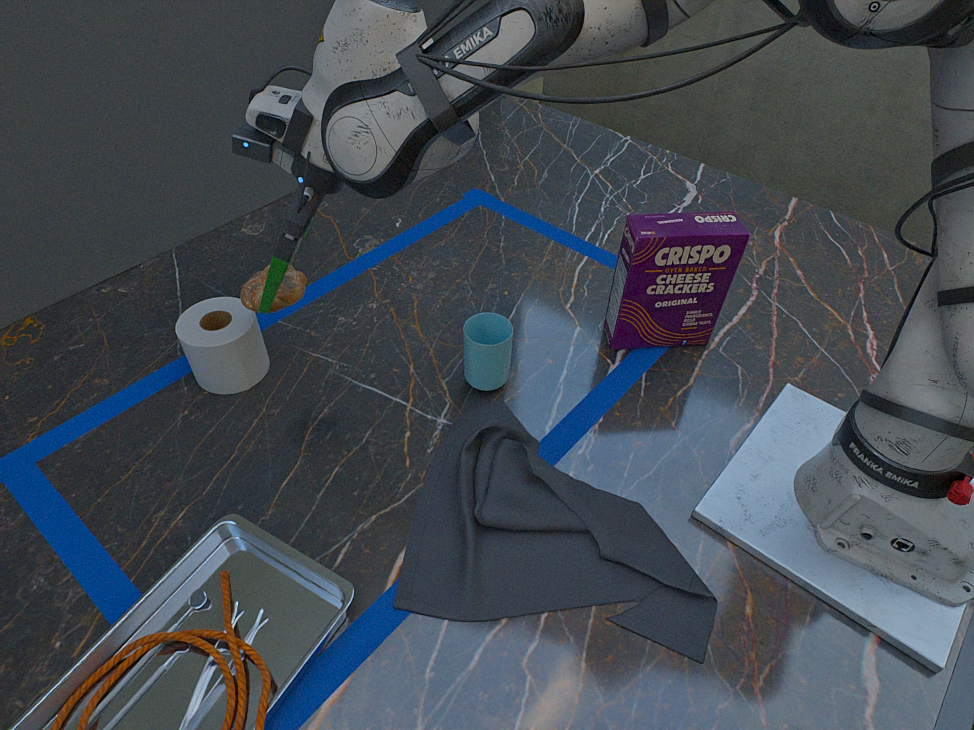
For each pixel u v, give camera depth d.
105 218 1.062
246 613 0.707
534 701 0.651
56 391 0.931
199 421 0.897
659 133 3.156
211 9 1.029
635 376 0.977
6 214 0.949
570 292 1.118
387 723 0.634
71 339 1.008
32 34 0.868
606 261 1.183
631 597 0.728
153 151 1.069
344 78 0.616
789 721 0.643
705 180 1.403
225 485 0.824
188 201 1.161
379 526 0.787
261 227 1.238
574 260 1.184
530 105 1.655
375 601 0.721
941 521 0.691
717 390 0.961
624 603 0.725
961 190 0.500
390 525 0.789
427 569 0.747
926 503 0.691
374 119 0.533
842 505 0.731
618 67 3.111
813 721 0.643
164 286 1.105
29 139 0.925
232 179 1.207
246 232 1.225
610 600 0.725
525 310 1.081
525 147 1.492
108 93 0.974
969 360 0.512
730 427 0.911
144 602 0.684
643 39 0.510
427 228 1.247
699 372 0.987
